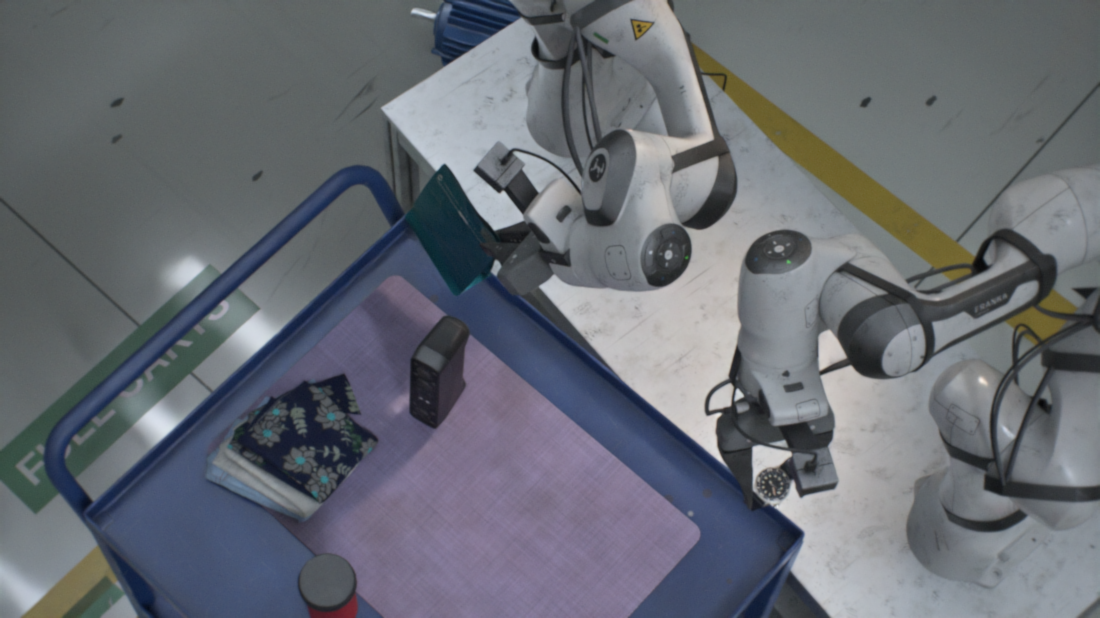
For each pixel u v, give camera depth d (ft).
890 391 9.000
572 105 9.173
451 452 8.146
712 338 9.093
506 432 8.196
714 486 8.128
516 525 8.008
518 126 9.588
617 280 6.795
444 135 9.549
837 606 8.513
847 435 8.891
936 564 8.546
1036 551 8.662
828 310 6.517
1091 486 7.468
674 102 7.132
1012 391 7.641
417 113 9.601
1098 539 8.699
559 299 9.158
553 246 7.008
